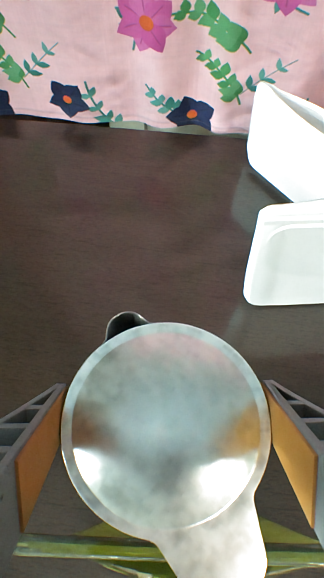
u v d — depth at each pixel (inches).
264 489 17.25
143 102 25.87
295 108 20.97
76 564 16.04
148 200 24.26
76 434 6.06
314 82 23.05
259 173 25.19
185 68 23.64
